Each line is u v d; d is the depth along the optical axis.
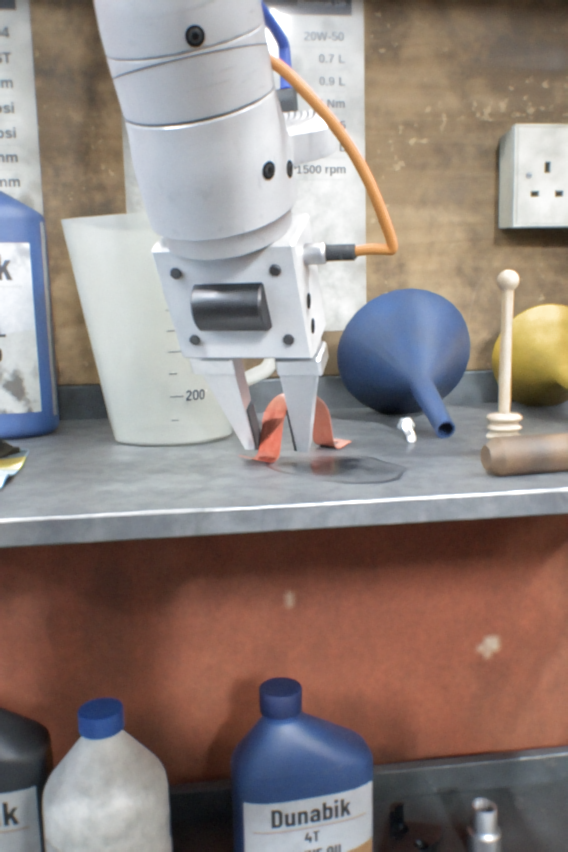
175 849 0.689
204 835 0.706
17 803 0.551
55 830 0.508
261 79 0.317
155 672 0.742
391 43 0.648
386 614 0.762
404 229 0.673
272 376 0.678
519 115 0.670
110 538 0.347
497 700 0.791
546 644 0.788
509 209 0.657
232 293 0.374
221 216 0.334
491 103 0.666
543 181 0.643
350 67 0.646
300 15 0.635
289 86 0.441
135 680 0.740
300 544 0.740
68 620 0.723
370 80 0.650
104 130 0.631
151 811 0.518
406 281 0.680
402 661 0.771
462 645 0.777
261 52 0.314
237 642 0.747
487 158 0.672
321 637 0.757
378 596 0.758
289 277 0.367
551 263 0.693
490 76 0.662
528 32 0.660
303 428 0.445
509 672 0.788
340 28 0.641
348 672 0.766
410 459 0.449
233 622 0.744
